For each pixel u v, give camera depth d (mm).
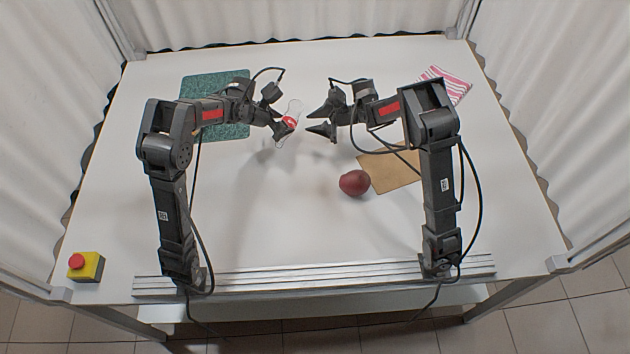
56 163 943
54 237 919
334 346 1427
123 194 1012
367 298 1309
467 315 1403
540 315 1451
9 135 786
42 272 851
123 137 1138
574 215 849
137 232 941
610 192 727
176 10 1259
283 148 1085
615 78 697
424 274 814
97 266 856
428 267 791
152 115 594
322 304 1303
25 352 1424
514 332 1419
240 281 827
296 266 843
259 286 819
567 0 808
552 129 919
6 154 766
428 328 1450
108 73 1243
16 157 797
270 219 950
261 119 926
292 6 1286
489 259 832
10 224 773
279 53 1350
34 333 1472
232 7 1268
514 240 888
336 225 934
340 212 955
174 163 588
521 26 1028
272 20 1338
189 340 1455
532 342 1392
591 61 773
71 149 1046
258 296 835
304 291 839
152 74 1314
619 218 654
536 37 948
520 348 1382
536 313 1457
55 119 973
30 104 874
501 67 1172
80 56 1097
